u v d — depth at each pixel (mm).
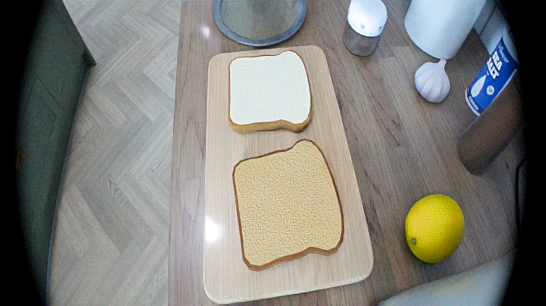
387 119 335
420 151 315
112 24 1833
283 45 393
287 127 300
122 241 1142
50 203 1149
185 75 365
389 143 319
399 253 261
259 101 306
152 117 1449
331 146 295
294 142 297
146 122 1434
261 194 255
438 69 325
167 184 1272
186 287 245
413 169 304
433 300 144
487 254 256
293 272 236
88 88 1551
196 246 262
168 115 1455
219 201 265
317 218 245
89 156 1333
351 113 339
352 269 237
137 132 1404
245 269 237
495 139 253
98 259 1100
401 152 314
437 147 318
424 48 392
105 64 1643
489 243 262
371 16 336
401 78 369
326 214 247
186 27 411
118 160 1326
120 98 1511
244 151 291
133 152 1348
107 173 1291
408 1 459
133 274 1081
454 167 305
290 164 270
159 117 1449
